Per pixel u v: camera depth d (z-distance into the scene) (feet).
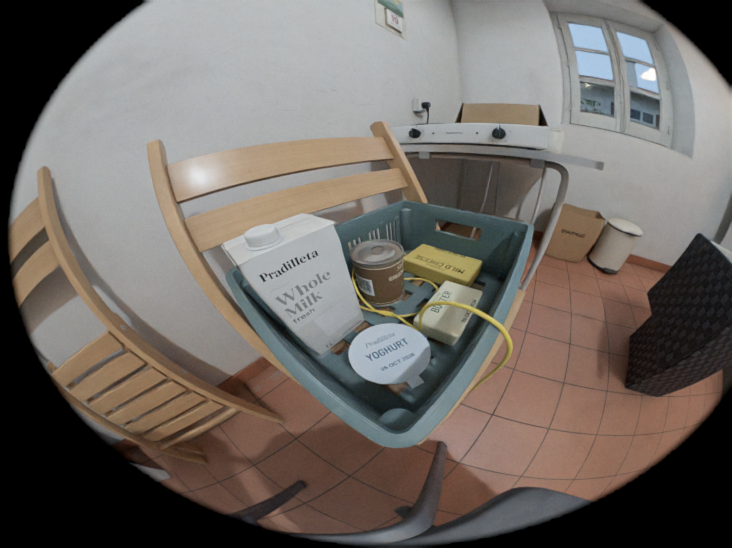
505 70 2.518
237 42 0.515
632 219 2.585
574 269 3.035
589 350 1.489
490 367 1.642
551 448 0.532
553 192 3.522
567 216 2.934
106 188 0.389
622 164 2.269
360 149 1.078
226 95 0.745
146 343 0.542
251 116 0.961
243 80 0.761
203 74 0.533
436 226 1.368
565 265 3.190
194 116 0.668
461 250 1.198
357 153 1.061
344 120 1.585
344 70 1.286
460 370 0.282
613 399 0.741
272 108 1.043
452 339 0.672
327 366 0.632
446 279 1.033
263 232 0.413
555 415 0.891
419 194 1.294
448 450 0.808
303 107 1.222
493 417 1.076
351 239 1.026
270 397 1.289
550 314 2.191
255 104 0.933
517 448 0.669
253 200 0.693
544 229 3.713
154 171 0.387
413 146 1.613
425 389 0.535
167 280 0.828
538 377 1.386
